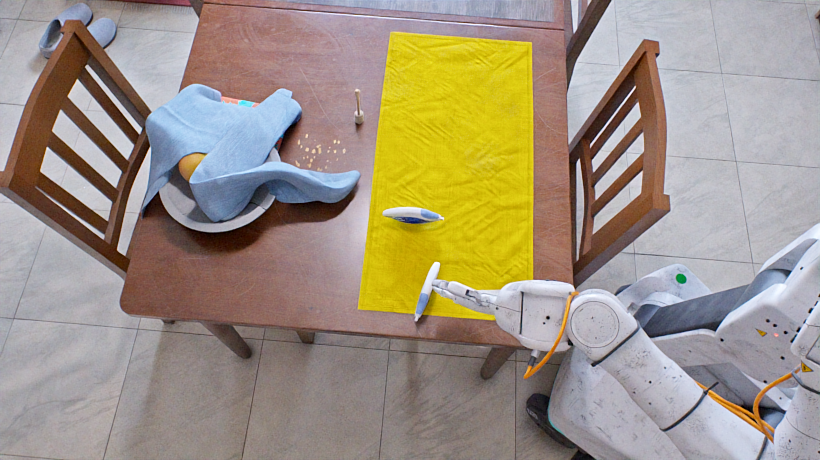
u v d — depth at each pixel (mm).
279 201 1320
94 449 1819
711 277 2080
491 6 1556
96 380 1902
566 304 878
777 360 1061
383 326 1211
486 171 1358
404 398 1897
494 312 979
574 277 1509
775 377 1099
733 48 2490
